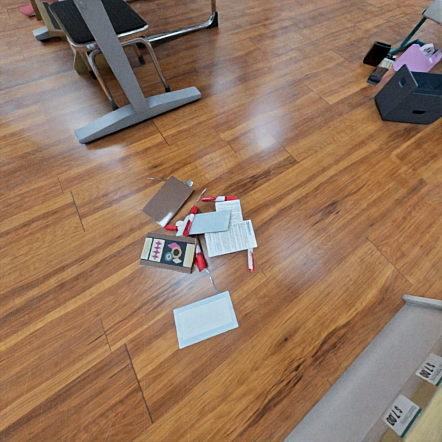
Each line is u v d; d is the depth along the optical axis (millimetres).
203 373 368
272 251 476
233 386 361
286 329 405
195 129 646
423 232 516
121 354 375
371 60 846
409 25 1056
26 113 646
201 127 652
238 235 418
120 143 606
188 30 898
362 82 804
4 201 505
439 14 698
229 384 362
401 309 428
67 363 366
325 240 494
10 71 740
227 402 351
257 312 416
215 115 680
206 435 331
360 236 503
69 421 332
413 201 557
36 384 351
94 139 607
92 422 332
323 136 657
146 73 770
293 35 953
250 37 928
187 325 397
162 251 438
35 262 442
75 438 323
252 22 995
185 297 423
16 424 328
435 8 699
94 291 421
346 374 370
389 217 531
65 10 519
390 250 490
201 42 889
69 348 376
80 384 353
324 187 566
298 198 546
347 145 643
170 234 484
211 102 709
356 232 508
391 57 813
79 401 343
